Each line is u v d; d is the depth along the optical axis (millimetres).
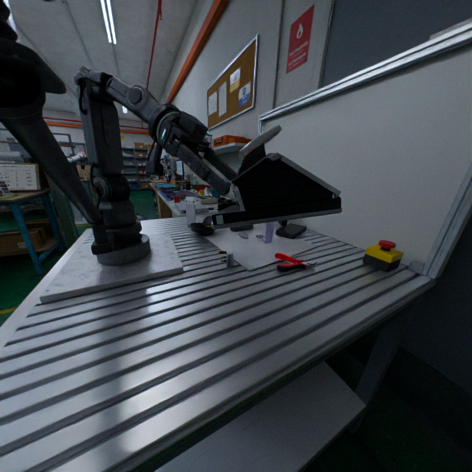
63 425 206
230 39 1775
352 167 666
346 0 863
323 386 736
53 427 201
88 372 251
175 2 2361
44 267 1978
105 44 3201
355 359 1077
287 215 233
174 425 201
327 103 720
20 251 1957
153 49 3065
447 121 450
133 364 262
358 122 629
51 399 223
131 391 234
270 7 1276
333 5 910
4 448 184
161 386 237
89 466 172
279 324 340
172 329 321
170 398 225
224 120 2076
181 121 279
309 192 230
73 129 7469
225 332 327
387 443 745
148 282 450
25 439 191
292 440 587
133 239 524
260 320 344
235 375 251
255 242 702
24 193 1881
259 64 1456
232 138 1512
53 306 367
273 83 1350
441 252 470
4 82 109
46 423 201
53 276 472
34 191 2040
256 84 1522
